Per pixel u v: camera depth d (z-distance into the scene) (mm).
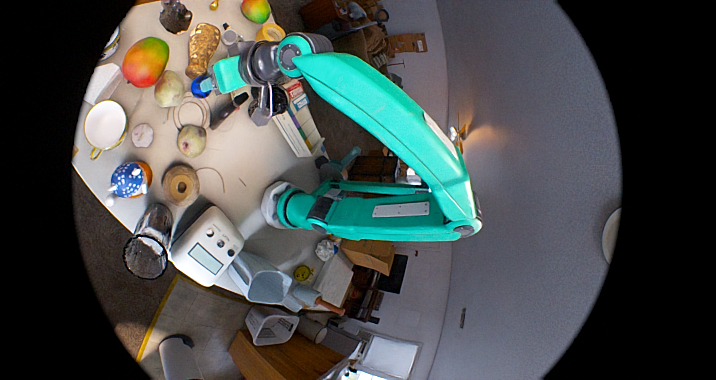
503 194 1125
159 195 153
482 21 657
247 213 390
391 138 136
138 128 83
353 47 1311
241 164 366
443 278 2496
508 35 421
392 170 2353
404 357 1474
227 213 327
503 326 438
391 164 2479
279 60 110
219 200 305
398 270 2874
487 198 1552
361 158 2841
